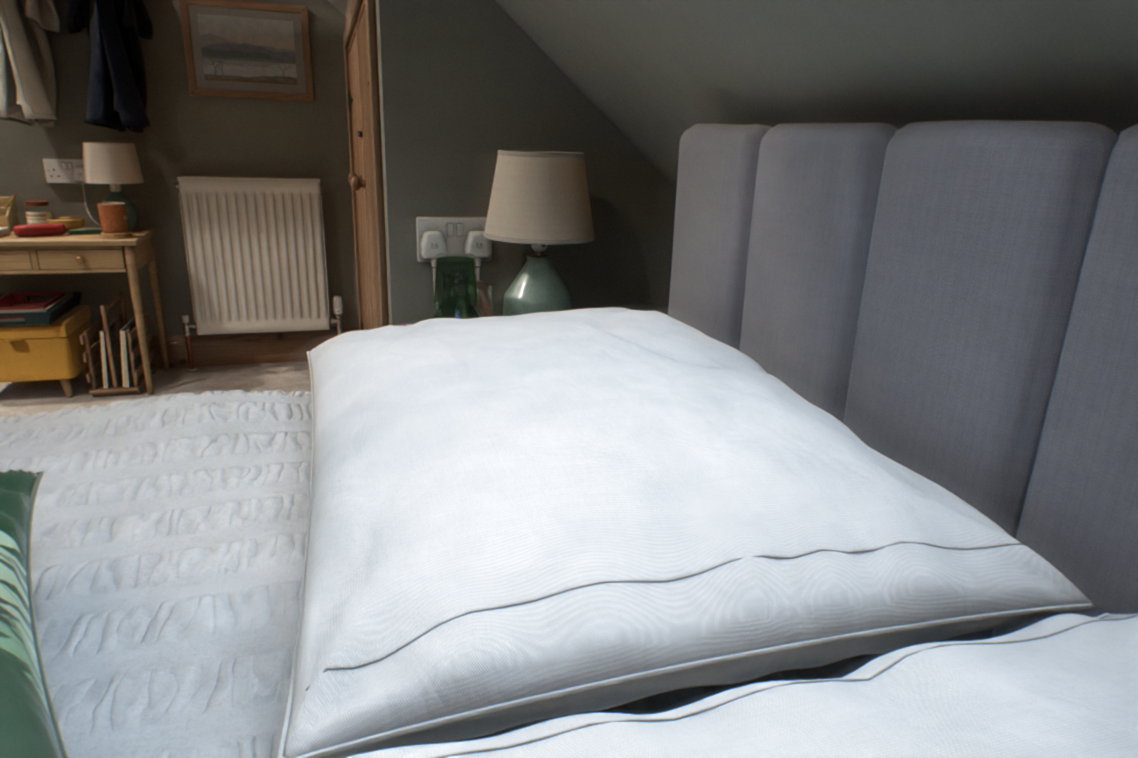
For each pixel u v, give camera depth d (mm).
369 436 506
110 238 2518
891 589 420
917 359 607
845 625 410
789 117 910
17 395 2648
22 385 2748
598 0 1022
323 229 2956
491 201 1302
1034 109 594
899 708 293
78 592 535
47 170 2682
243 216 2850
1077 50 515
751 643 393
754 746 270
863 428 675
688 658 382
